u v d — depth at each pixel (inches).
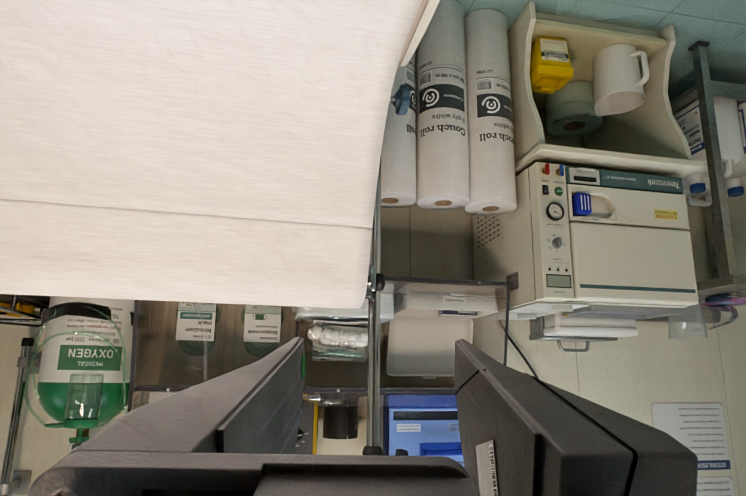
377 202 37.06
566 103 72.04
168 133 28.14
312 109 29.10
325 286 31.63
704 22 63.85
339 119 29.62
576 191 56.26
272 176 29.91
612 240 55.77
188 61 26.72
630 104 66.61
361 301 32.74
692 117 70.05
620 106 67.42
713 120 65.25
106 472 2.81
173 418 3.51
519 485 3.67
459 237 73.79
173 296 30.41
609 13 62.35
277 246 30.67
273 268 30.75
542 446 3.35
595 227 55.67
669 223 57.93
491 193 56.76
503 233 62.78
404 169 55.10
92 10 24.48
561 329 63.05
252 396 4.04
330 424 60.31
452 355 65.56
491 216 66.44
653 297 55.37
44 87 26.22
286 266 30.91
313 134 29.68
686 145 60.78
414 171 56.41
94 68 26.21
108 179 28.10
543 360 72.57
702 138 68.24
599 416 3.62
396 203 57.82
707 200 78.39
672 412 74.94
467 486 2.76
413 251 71.91
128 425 3.38
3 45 25.05
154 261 29.21
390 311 57.31
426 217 73.38
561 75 61.71
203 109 28.04
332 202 30.97
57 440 58.35
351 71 28.25
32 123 26.70
